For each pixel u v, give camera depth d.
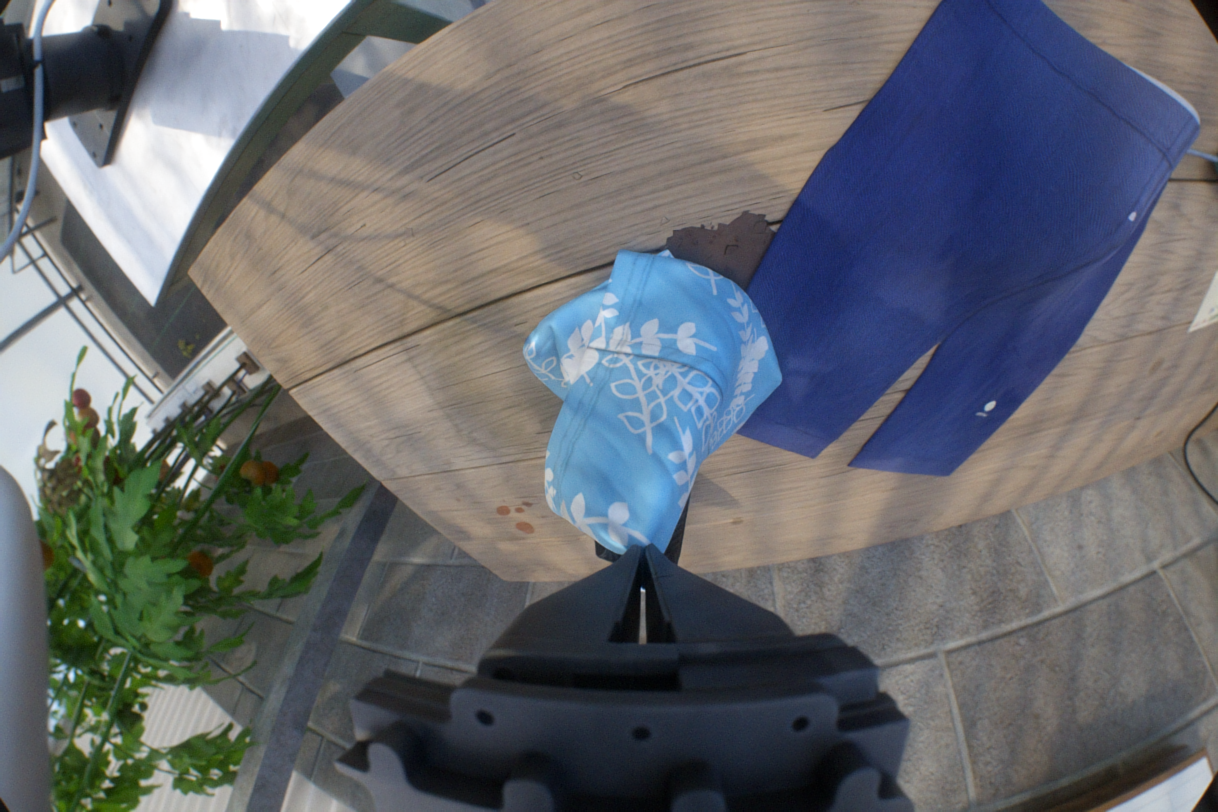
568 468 0.155
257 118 0.158
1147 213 0.095
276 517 0.463
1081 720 0.162
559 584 0.583
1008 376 0.210
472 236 0.194
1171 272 0.110
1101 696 0.162
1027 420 0.240
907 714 0.278
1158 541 0.207
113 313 1.264
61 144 0.121
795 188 0.159
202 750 0.213
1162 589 0.173
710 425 0.157
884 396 0.246
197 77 0.126
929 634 0.328
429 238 0.195
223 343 0.892
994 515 0.379
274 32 0.119
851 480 0.318
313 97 0.702
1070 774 0.133
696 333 0.167
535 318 0.230
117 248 0.210
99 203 0.173
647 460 0.142
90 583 0.384
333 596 0.439
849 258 0.176
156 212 0.190
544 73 0.134
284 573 0.833
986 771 0.191
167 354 1.468
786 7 0.102
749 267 0.190
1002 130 0.102
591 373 0.180
